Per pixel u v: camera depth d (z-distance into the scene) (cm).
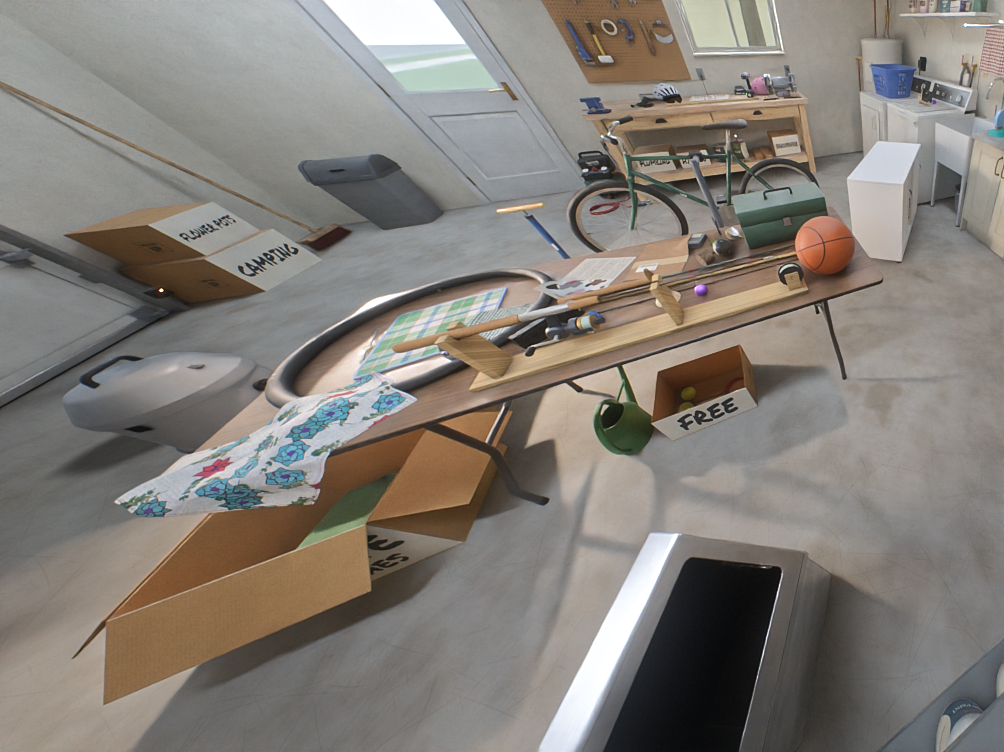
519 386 87.6
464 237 277.2
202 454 72.9
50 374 165.1
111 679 77.4
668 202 212.4
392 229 285.7
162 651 80.2
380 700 90.0
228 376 133.1
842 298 223.2
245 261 214.8
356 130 263.8
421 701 89.9
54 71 193.4
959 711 75.4
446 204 313.8
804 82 390.3
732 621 98.6
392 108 264.5
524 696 90.9
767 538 119.3
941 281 239.5
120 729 85.8
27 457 137.1
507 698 90.6
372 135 268.9
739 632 99.2
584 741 47.2
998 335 198.8
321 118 252.9
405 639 98.8
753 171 225.1
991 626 102.7
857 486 133.1
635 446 139.8
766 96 341.8
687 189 361.7
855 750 84.9
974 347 191.1
